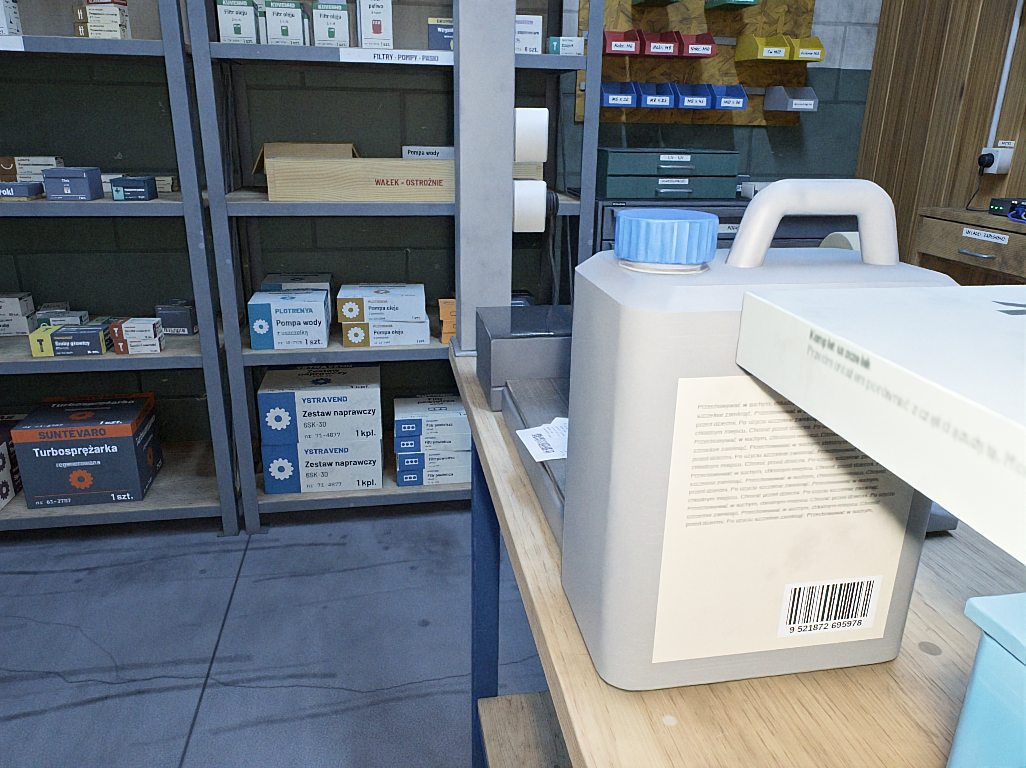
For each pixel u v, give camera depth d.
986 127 2.117
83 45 1.726
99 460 2.103
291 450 2.183
